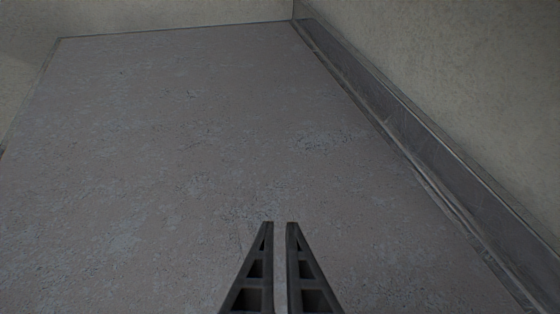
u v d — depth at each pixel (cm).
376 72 49.7
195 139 45.2
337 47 59.5
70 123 46.9
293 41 71.2
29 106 49.7
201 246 32.7
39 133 45.0
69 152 42.4
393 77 49.2
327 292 8.6
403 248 33.3
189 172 40.4
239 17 79.4
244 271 9.1
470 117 36.5
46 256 31.3
